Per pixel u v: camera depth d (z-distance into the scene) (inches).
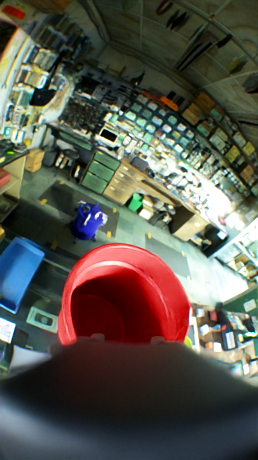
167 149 101.53
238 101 47.80
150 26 24.84
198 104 69.41
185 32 21.14
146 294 16.38
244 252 130.71
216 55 25.95
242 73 26.13
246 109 48.50
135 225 104.54
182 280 93.03
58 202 77.99
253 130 61.80
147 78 68.40
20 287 14.59
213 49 23.38
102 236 80.42
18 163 46.57
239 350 25.24
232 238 118.88
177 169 111.02
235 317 31.05
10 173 45.03
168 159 97.01
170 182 110.12
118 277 16.64
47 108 62.23
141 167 91.66
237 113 60.40
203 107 69.32
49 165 93.81
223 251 135.17
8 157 35.50
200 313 27.43
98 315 17.91
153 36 32.43
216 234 139.16
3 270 14.43
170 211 108.24
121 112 77.94
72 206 82.27
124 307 18.78
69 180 96.99
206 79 49.50
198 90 68.85
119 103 76.24
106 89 70.01
